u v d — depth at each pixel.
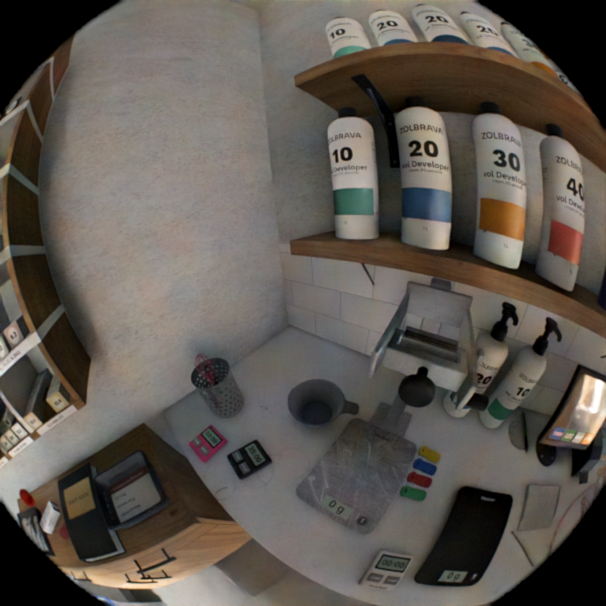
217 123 0.325
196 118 0.278
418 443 0.294
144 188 0.273
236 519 0.191
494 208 0.134
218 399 0.374
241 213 0.490
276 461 0.312
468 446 0.237
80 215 0.177
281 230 0.603
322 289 0.589
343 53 0.118
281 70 0.279
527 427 0.175
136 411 0.352
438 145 0.145
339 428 0.372
